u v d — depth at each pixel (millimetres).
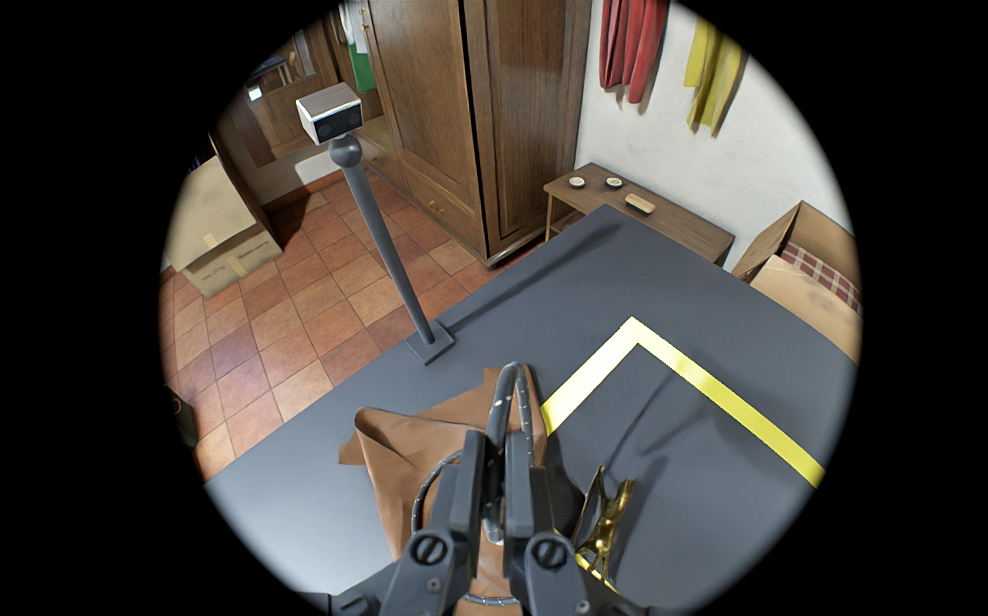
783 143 798
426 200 1706
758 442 381
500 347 486
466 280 1612
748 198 986
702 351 469
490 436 108
